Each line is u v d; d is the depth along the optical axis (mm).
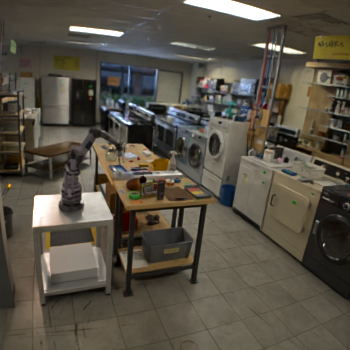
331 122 5724
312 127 6361
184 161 6072
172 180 2691
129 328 2118
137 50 9286
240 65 9170
